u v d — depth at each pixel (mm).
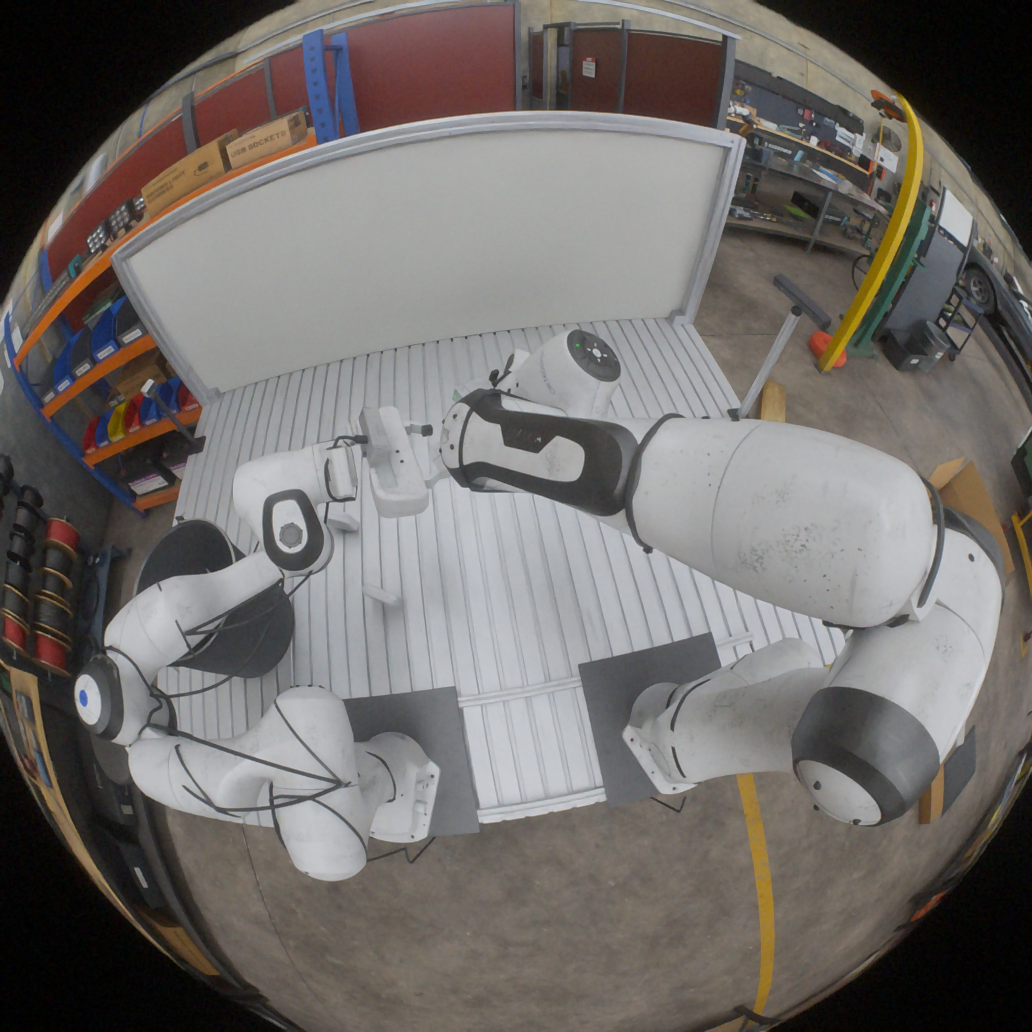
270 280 936
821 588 176
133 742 361
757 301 2692
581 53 2095
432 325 1226
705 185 895
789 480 189
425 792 696
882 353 2540
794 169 2572
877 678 157
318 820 367
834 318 2689
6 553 769
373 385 1198
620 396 1168
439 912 1133
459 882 1201
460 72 1018
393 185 806
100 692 317
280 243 851
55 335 1169
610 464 260
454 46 884
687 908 1112
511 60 994
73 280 681
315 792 383
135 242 600
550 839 1286
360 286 1044
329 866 346
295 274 948
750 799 1311
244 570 588
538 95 3486
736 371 2316
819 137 3826
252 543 967
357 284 1036
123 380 1337
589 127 712
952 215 1183
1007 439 2263
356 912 1102
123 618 410
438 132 679
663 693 692
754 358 2380
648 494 255
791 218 3231
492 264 1076
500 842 1281
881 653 166
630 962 998
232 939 863
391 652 854
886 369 2449
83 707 290
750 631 845
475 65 996
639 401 1160
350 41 710
